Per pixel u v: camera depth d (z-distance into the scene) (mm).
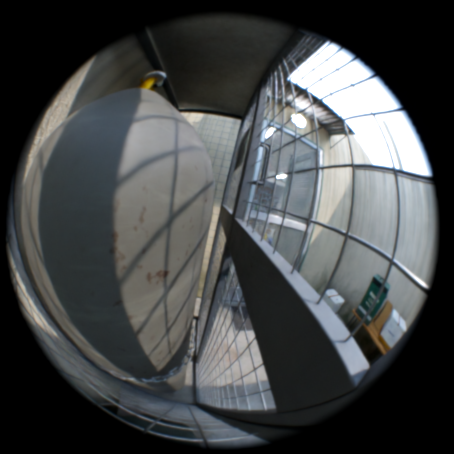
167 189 71
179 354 139
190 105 721
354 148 1196
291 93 722
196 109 732
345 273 1469
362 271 1073
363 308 540
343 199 1406
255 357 792
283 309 97
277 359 68
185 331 143
